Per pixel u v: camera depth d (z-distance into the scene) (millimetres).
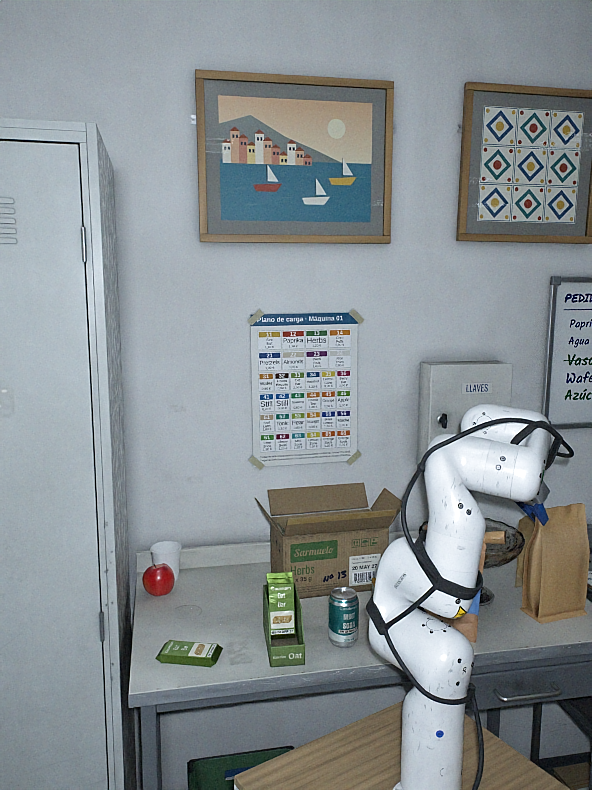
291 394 1856
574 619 1584
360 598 1679
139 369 1765
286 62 1715
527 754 2220
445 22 1779
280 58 1710
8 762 1352
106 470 1297
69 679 1350
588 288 1978
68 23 1602
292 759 1196
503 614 1605
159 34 1645
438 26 1777
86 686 1359
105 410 1278
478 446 1043
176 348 1776
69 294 1231
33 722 1349
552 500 2083
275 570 1737
